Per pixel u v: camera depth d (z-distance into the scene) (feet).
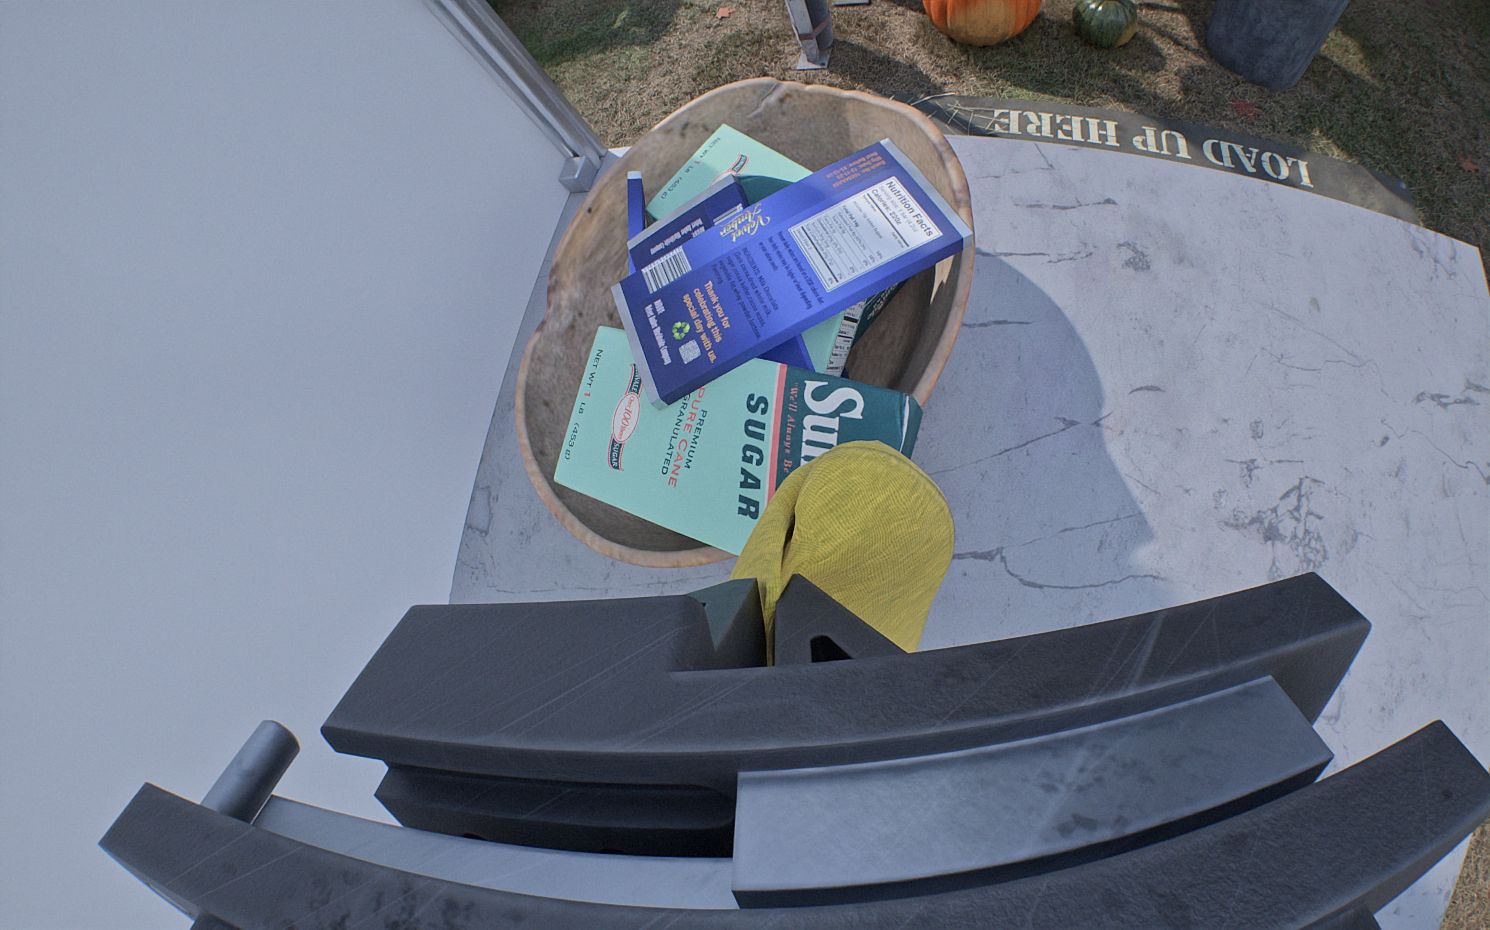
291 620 1.046
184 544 0.784
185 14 0.525
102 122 0.467
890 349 1.228
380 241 1.142
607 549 1.021
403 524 1.368
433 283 1.331
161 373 0.704
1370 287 0.936
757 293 0.813
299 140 0.862
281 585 1.018
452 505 1.538
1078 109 3.900
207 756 0.806
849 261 0.782
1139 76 3.776
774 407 0.792
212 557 0.848
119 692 0.628
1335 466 0.918
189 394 0.768
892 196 0.794
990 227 1.292
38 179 0.392
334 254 1.031
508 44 1.235
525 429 1.161
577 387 1.329
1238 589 0.955
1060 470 1.133
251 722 0.927
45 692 0.478
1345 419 0.924
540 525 1.504
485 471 1.611
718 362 0.798
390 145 1.086
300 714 1.062
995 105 4.138
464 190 1.348
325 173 0.949
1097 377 1.144
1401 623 0.787
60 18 0.316
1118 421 1.112
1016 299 1.237
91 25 0.373
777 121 1.215
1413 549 0.806
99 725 0.576
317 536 1.109
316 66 0.832
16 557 0.448
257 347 0.899
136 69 0.486
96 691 0.581
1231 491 0.999
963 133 4.170
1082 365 1.160
